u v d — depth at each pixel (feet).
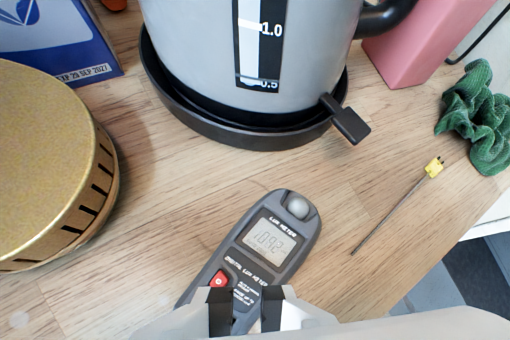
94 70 0.408
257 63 0.358
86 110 0.310
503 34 0.953
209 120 0.452
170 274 0.429
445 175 0.825
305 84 0.440
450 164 0.853
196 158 0.495
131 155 0.441
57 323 0.335
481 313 0.261
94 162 0.309
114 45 0.465
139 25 0.498
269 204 0.458
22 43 0.303
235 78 0.379
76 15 0.316
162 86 0.431
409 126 0.807
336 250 0.584
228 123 0.485
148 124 0.467
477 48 1.072
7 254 0.238
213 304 0.245
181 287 0.432
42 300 0.332
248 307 0.401
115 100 0.446
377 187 0.683
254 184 0.536
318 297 0.539
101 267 0.382
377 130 0.737
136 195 0.431
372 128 0.730
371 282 0.604
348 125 0.521
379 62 0.777
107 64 0.416
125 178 0.428
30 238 0.253
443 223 0.764
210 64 0.356
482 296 4.961
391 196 0.697
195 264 0.451
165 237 0.439
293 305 0.268
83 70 0.394
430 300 4.358
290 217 0.470
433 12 0.554
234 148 0.535
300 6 0.294
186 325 0.208
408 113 0.823
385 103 0.784
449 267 4.729
